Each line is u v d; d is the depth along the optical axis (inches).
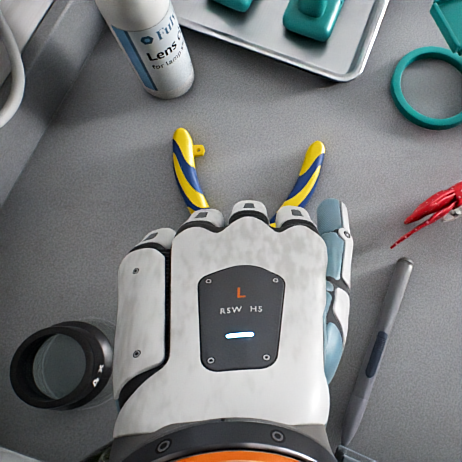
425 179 14.08
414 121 14.34
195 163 13.43
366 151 14.09
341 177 13.81
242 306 5.76
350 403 12.00
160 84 12.91
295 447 3.80
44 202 12.72
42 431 11.41
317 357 5.51
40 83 12.29
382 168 14.01
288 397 4.96
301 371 5.25
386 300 12.70
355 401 11.93
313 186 13.18
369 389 12.05
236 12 14.67
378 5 14.55
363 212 13.62
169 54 11.92
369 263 13.28
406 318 13.02
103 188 12.98
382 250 13.41
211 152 13.56
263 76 14.32
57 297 12.18
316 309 6.02
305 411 4.92
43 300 12.13
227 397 4.86
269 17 14.75
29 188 12.77
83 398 10.60
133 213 12.91
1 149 11.80
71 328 10.41
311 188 13.16
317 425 4.98
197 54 14.26
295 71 14.48
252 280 6.09
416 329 12.98
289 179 13.62
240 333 5.47
